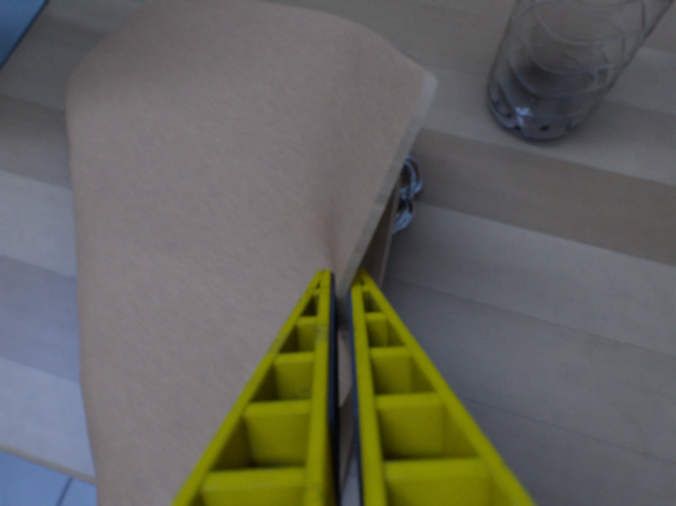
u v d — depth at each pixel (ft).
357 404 0.280
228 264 0.562
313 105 0.516
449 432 0.269
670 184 0.766
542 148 0.798
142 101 0.676
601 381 0.660
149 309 0.566
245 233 0.563
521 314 0.698
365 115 0.415
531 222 0.750
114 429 0.531
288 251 0.540
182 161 0.611
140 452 0.507
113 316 0.575
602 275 0.715
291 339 0.358
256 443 0.281
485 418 0.648
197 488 0.225
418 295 0.714
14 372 0.693
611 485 0.614
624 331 0.684
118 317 0.573
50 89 0.880
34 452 0.652
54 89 0.880
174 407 0.519
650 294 0.702
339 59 0.487
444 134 0.815
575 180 0.775
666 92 0.831
